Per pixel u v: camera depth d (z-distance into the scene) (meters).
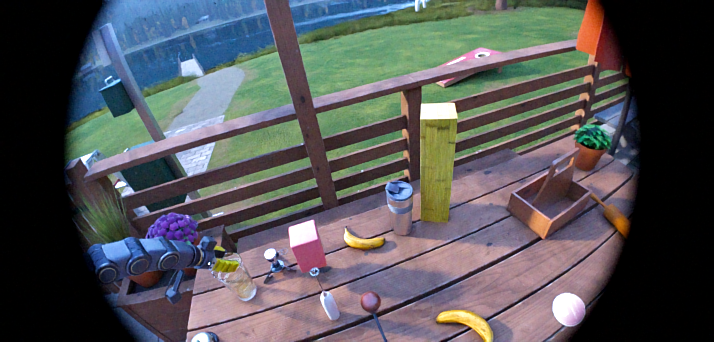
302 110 1.136
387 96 3.829
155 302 1.040
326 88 4.583
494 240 0.774
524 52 1.500
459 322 0.583
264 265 0.830
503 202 0.894
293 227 0.716
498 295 0.631
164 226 1.023
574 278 0.611
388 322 0.628
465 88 3.651
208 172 1.274
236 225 2.038
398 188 0.787
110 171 1.058
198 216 2.192
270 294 0.739
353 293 0.710
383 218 0.926
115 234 1.050
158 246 0.403
